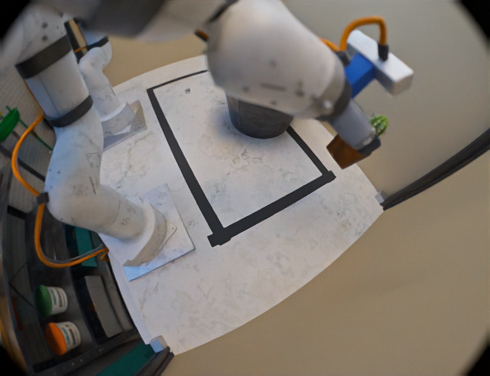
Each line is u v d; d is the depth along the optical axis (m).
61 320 0.439
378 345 0.088
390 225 0.323
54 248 0.585
